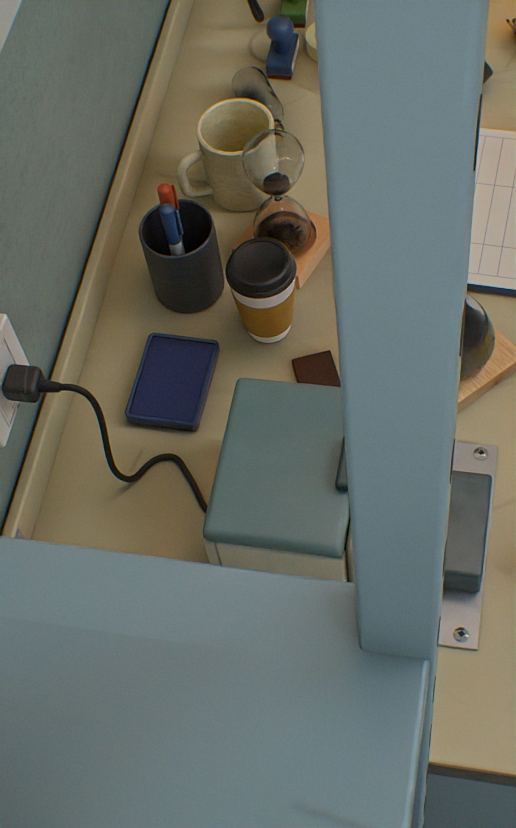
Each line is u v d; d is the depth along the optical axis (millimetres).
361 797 496
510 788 1076
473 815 1179
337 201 282
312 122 1393
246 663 529
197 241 1276
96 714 524
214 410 1210
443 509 405
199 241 1274
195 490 1160
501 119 1368
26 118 1074
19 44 1040
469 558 1059
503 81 1397
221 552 1034
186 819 498
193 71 1453
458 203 276
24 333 1126
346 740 508
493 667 1051
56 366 1200
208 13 1502
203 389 1206
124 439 1203
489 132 1341
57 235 1182
